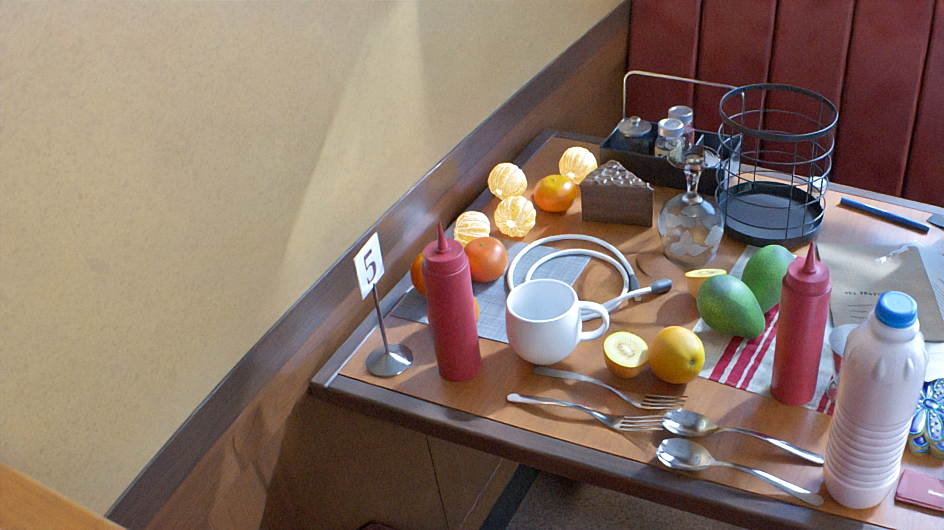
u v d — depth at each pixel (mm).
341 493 1237
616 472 995
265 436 1035
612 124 1905
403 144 1180
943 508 965
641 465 1004
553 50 1540
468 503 1671
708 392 1091
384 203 1175
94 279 722
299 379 1080
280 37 882
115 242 737
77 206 680
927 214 1400
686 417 1051
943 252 1325
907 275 1270
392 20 1070
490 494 1756
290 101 932
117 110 695
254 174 909
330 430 1178
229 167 867
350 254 1121
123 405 793
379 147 1128
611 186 1298
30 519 507
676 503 990
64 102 632
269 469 1060
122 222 740
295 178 980
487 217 1347
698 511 987
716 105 1856
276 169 943
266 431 1035
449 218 1351
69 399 720
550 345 1065
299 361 1072
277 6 861
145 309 797
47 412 695
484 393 1076
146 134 739
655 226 1341
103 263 728
